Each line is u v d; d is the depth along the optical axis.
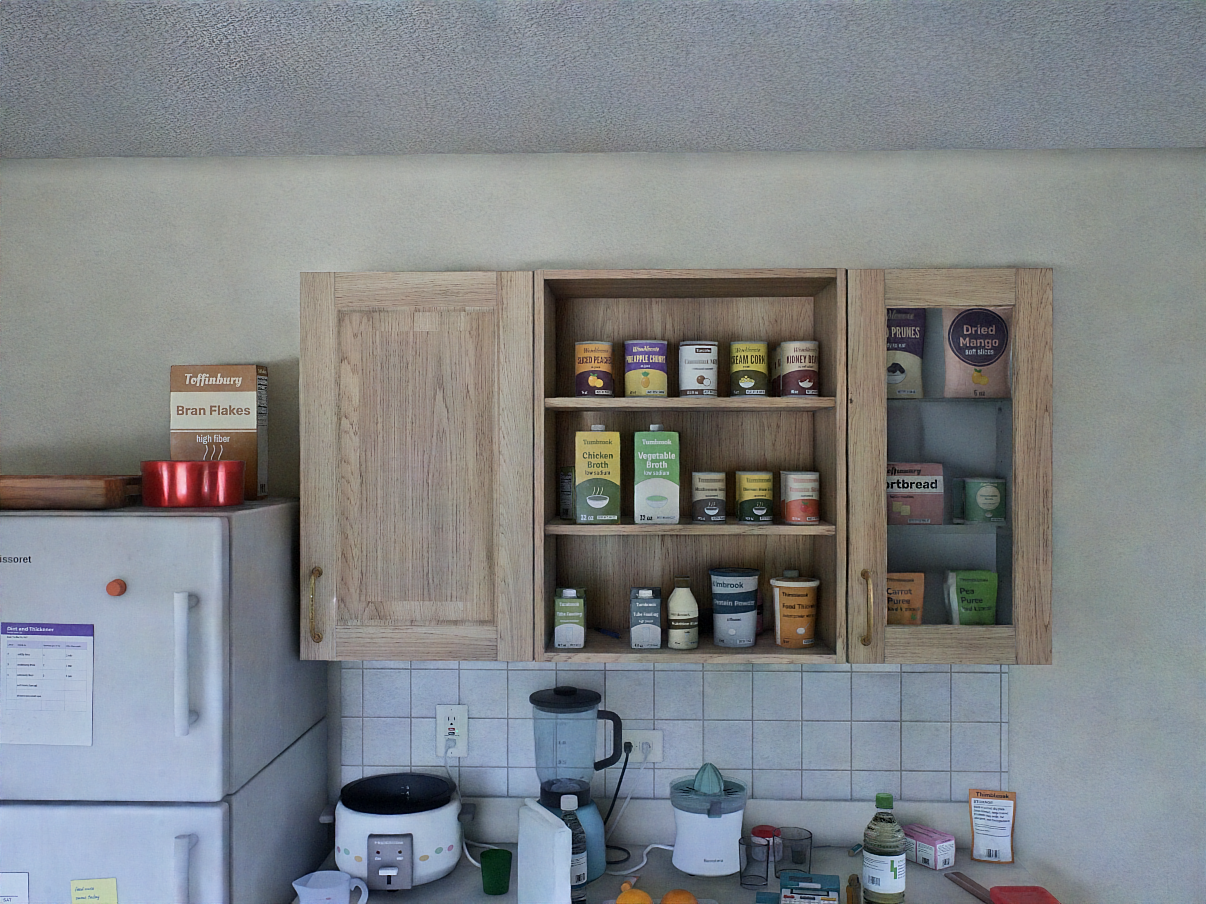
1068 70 2.034
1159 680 2.568
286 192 2.633
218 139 2.492
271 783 2.204
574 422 2.592
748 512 2.319
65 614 1.947
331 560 2.302
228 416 2.429
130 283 2.646
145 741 1.943
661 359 2.333
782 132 2.438
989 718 2.574
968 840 2.564
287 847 2.303
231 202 2.637
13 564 1.950
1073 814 2.576
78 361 2.651
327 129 2.413
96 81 2.093
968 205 2.579
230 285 2.638
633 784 2.485
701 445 2.582
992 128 2.408
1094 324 2.570
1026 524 2.254
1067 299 2.572
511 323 2.288
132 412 2.647
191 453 2.439
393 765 2.621
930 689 2.578
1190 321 2.563
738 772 2.594
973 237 2.579
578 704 2.346
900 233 2.584
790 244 2.593
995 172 2.576
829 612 2.352
